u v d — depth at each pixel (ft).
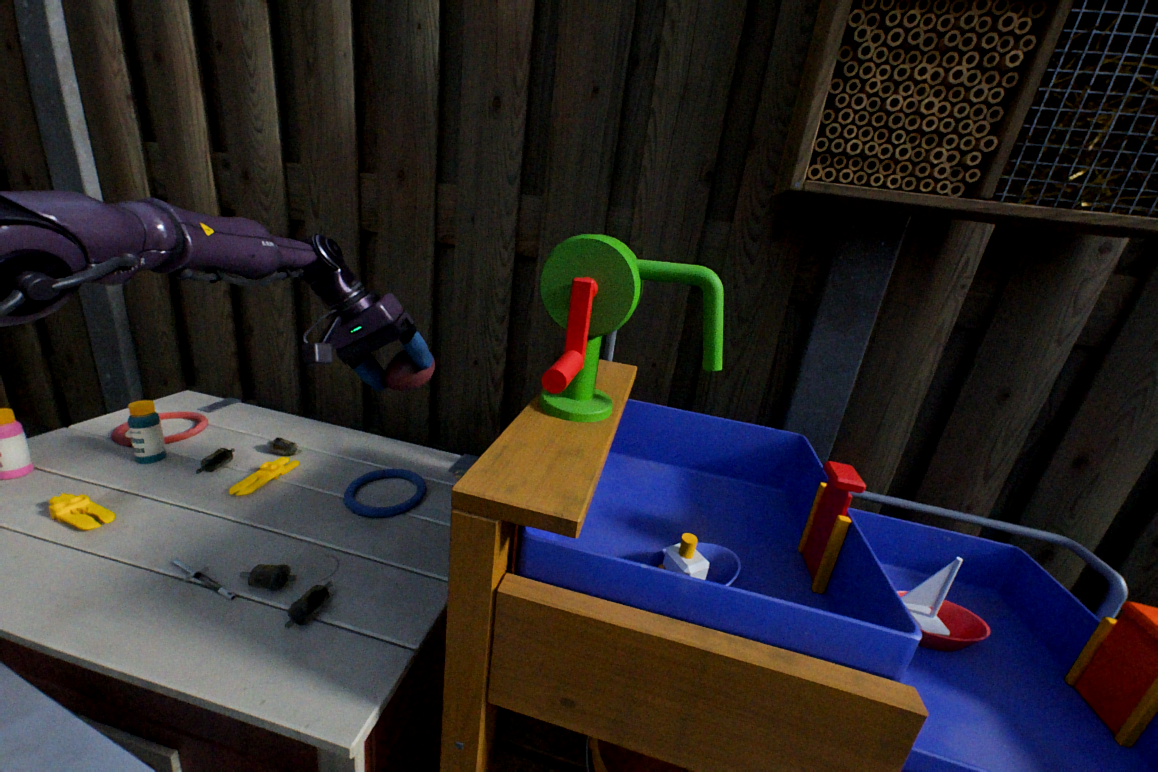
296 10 2.784
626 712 1.270
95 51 3.141
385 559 2.144
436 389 3.476
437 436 3.599
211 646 1.657
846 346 2.597
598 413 1.674
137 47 3.182
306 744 1.635
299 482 2.604
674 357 2.913
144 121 3.336
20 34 3.127
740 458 2.336
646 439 2.415
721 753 1.239
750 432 2.285
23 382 4.250
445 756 1.492
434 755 2.352
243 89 2.999
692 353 2.987
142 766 1.378
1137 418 2.480
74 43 3.157
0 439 2.268
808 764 1.186
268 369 3.628
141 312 3.727
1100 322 2.434
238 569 1.985
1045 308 2.419
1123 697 1.621
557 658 1.266
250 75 2.962
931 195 1.954
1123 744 1.588
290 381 3.617
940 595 1.870
